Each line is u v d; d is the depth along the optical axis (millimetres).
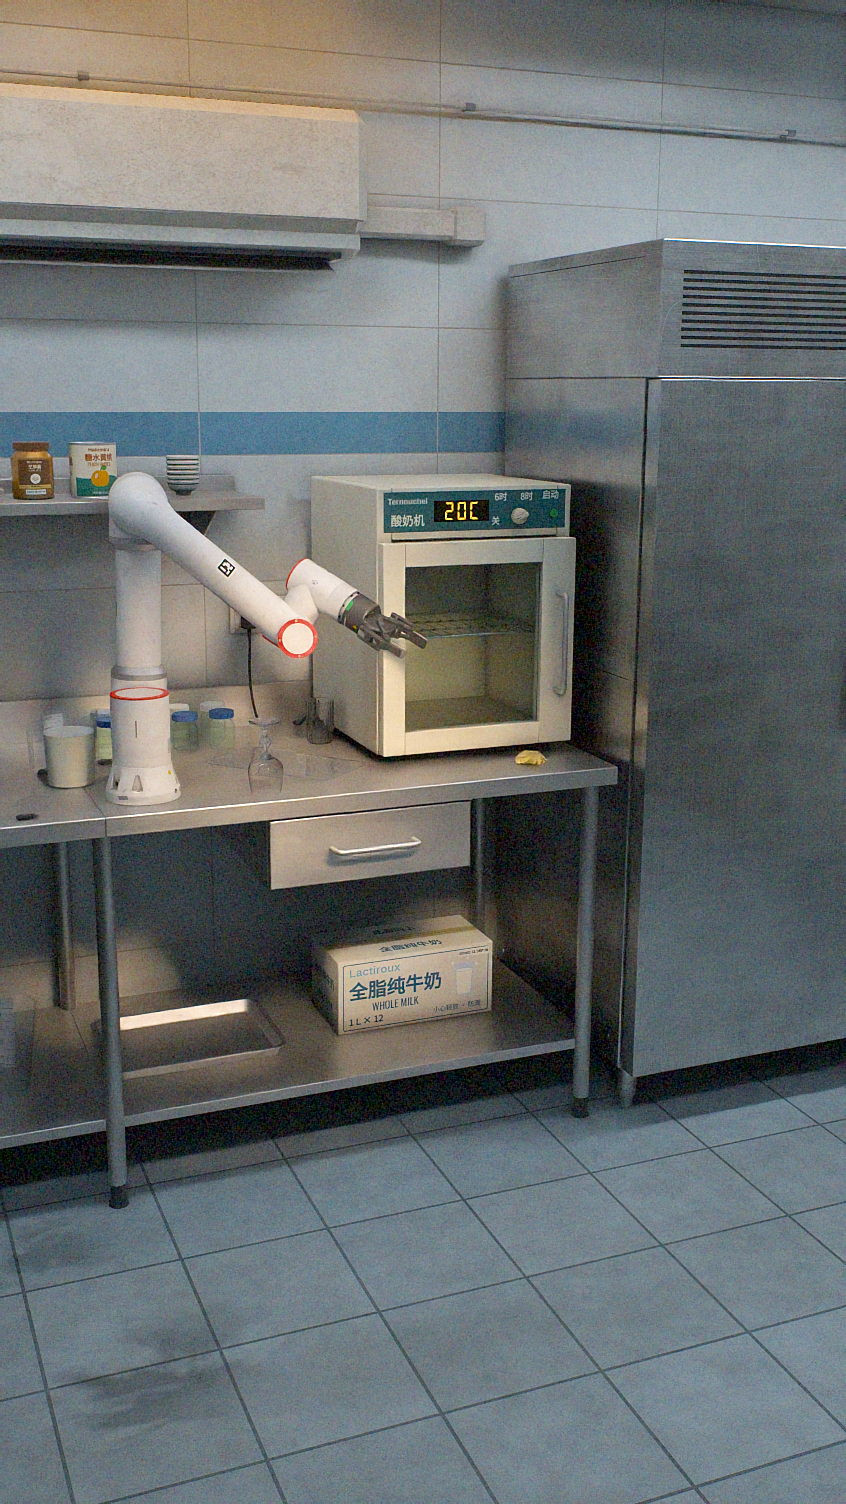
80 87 3194
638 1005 3327
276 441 3523
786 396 3126
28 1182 3166
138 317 3343
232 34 3287
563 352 3382
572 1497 2272
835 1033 3564
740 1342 2645
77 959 3618
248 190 3178
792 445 3158
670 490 3072
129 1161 3254
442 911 3970
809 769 3362
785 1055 3791
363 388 3574
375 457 3623
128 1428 2418
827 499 3221
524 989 3705
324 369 3528
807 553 3233
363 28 3390
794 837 3389
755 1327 2688
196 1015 3517
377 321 3551
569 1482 2304
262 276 3426
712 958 3376
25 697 3434
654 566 3097
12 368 3267
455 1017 3537
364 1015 3446
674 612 3139
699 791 3263
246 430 3490
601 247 3725
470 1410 2465
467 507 3199
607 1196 3123
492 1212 3060
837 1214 3059
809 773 3365
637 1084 3628
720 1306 2749
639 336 3068
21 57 3139
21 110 2978
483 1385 2527
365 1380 2538
